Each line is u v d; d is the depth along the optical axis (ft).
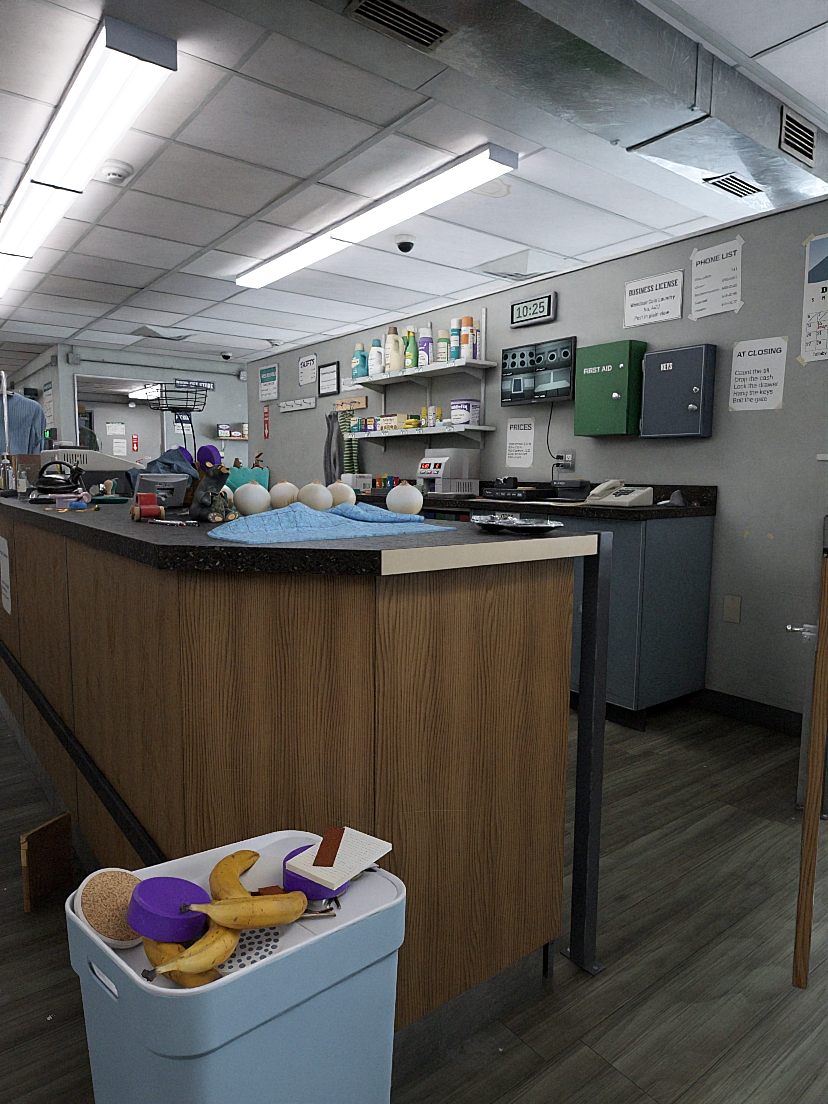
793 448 8.971
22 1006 4.441
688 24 7.606
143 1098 2.302
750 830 6.725
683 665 9.714
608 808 7.144
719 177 9.842
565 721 4.491
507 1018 4.377
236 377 27.940
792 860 6.206
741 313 9.397
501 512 10.815
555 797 4.501
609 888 5.762
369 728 3.568
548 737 4.403
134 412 40.462
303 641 3.573
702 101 8.085
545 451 12.267
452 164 9.745
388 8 6.374
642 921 5.340
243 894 2.726
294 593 3.553
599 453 11.361
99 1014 2.468
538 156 9.583
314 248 12.977
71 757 5.833
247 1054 2.349
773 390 9.120
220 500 5.147
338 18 6.643
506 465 13.029
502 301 12.873
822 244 8.557
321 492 5.602
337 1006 2.666
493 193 10.859
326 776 3.633
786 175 9.809
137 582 4.223
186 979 2.352
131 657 4.422
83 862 6.015
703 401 9.629
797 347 8.860
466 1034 4.215
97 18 6.738
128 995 2.218
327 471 17.277
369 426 15.727
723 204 11.114
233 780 3.717
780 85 8.778
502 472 13.133
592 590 4.559
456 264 14.562
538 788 4.390
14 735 8.919
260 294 17.145
